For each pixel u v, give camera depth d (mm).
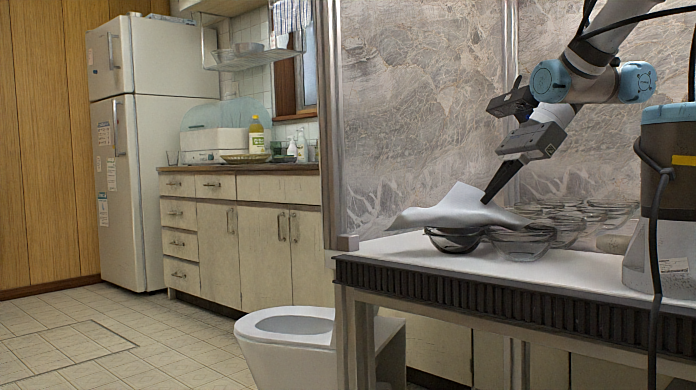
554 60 744
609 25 646
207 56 3607
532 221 816
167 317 2905
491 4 1290
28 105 3464
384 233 1027
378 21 998
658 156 566
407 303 802
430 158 1128
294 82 3326
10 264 3415
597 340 611
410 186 1081
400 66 1048
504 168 864
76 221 3694
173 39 3429
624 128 1168
